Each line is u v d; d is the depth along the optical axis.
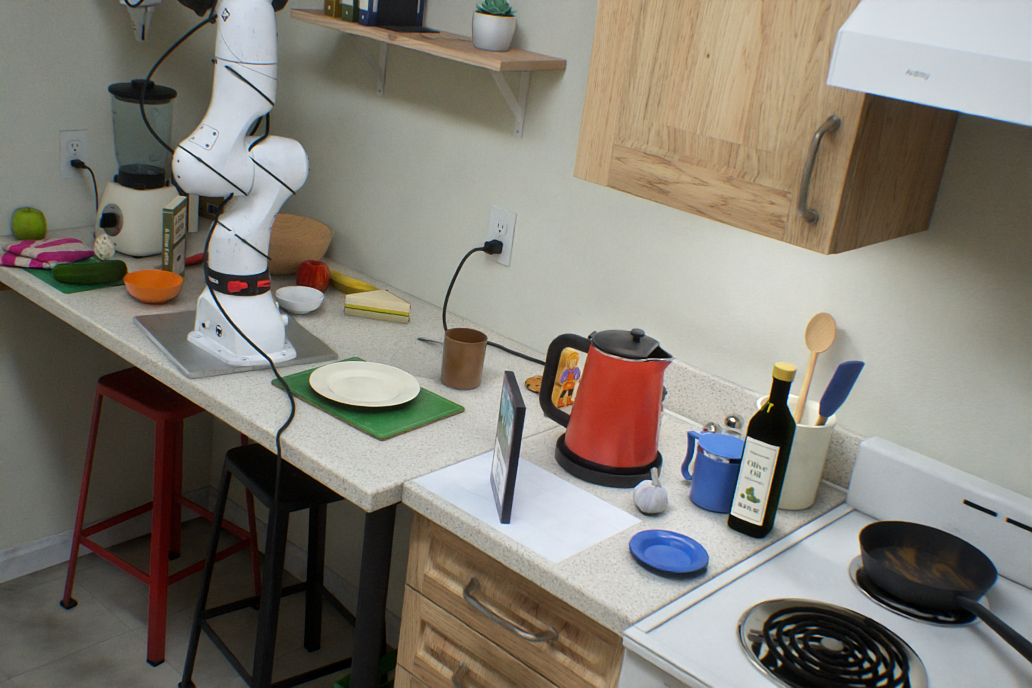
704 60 1.692
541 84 2.319
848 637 1.576
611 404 1.880
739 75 1.658
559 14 2.257
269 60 2.080
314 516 2.746
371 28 2.358
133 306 2.409
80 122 2.787
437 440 1.991
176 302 2.459
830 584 1.709
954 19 1.354
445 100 2.509
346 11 2.410
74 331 2.959
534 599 1.727
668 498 1.894
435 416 2.066
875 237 1.705
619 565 1.682
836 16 1.544
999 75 1.299
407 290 2.703
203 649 2.874
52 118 2.734
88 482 2.880
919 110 1.668
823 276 1.975
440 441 1.989
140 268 2.632
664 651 1.495
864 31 1.397
